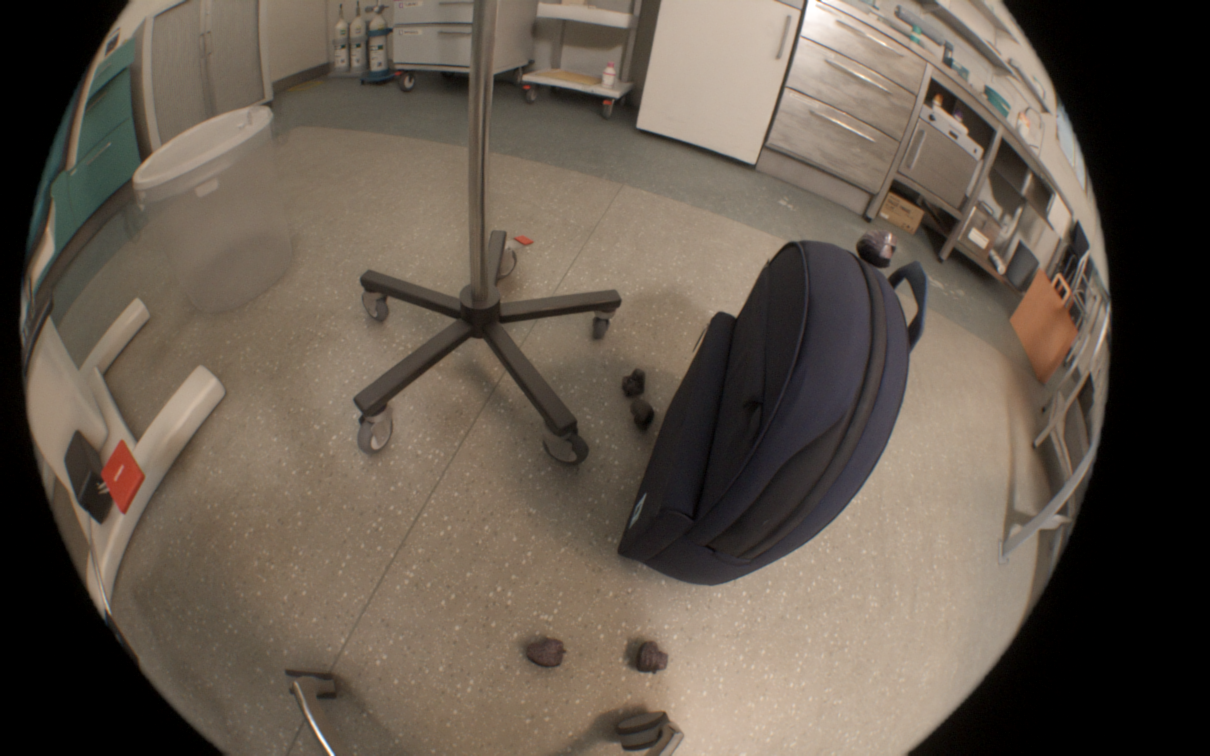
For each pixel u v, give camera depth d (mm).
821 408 249
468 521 528
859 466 244
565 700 364
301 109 1787
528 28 1878
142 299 700
